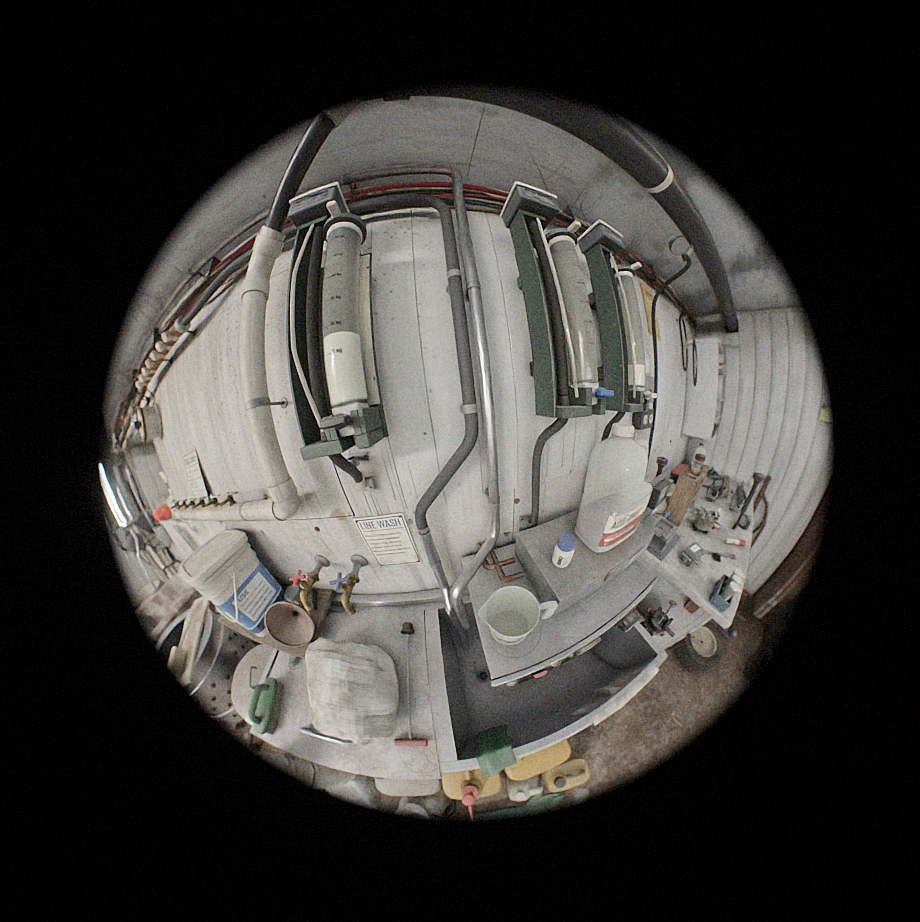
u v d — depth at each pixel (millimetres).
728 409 390
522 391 370
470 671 395
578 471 482
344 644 212
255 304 115
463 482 406
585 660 322
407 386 320
